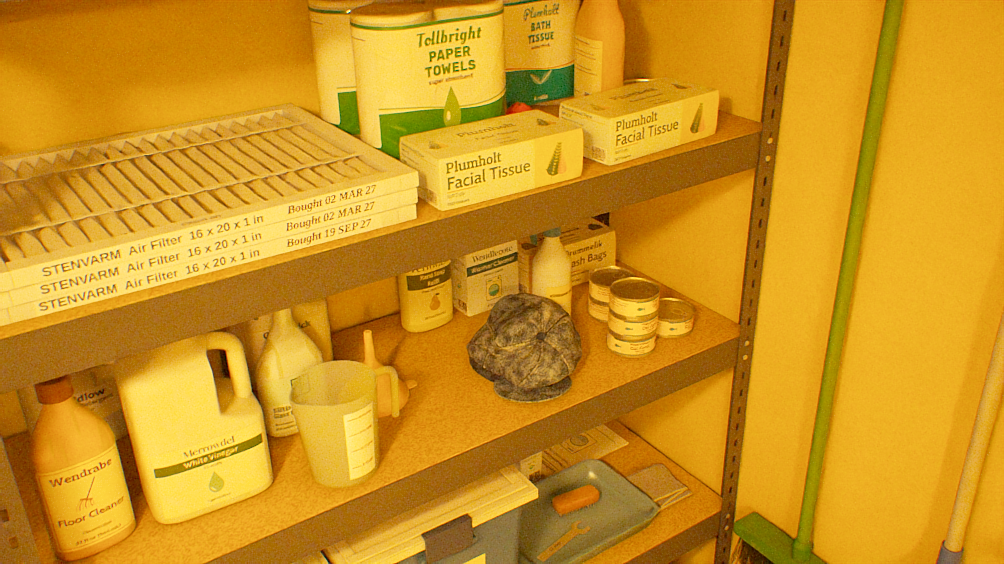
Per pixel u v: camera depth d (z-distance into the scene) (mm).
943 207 1314
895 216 1382
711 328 1685
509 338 1505
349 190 1134
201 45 1407
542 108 1626
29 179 1206
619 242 1955
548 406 1476
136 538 1229
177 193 1128
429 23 1259
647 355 1606
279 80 1494
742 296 1676
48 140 1337
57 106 1327
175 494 1227
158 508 1234
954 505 1372
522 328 1503
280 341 1361
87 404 1368
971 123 1248
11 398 1442
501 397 1492
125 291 1022
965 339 1342
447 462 1364
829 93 1420
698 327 1689
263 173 1208
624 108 1367
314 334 1541
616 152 1353
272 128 1355
